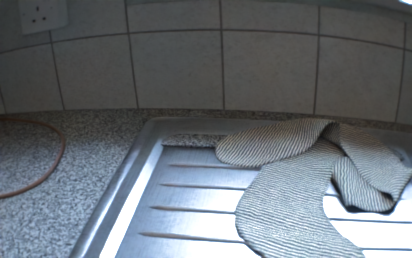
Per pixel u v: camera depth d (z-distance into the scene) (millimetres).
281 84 585
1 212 445
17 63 633
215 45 565
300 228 395
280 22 523
